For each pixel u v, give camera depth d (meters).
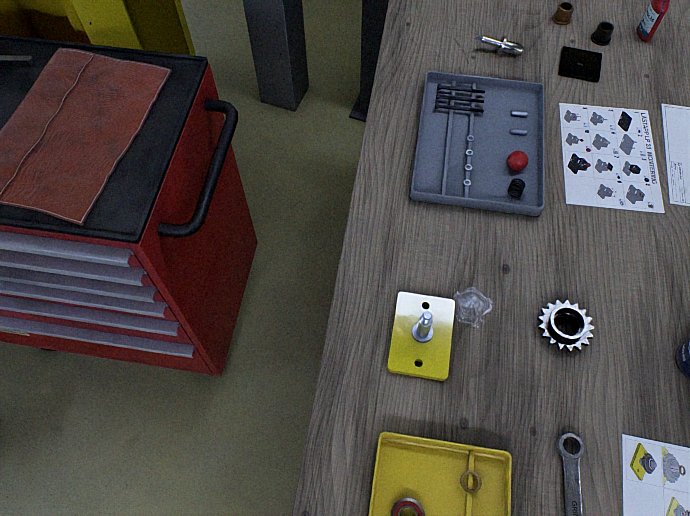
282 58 1.953
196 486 1.534
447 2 1.128
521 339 0.793
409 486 0.700
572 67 1.033
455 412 0.746
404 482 0.702
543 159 0.912
